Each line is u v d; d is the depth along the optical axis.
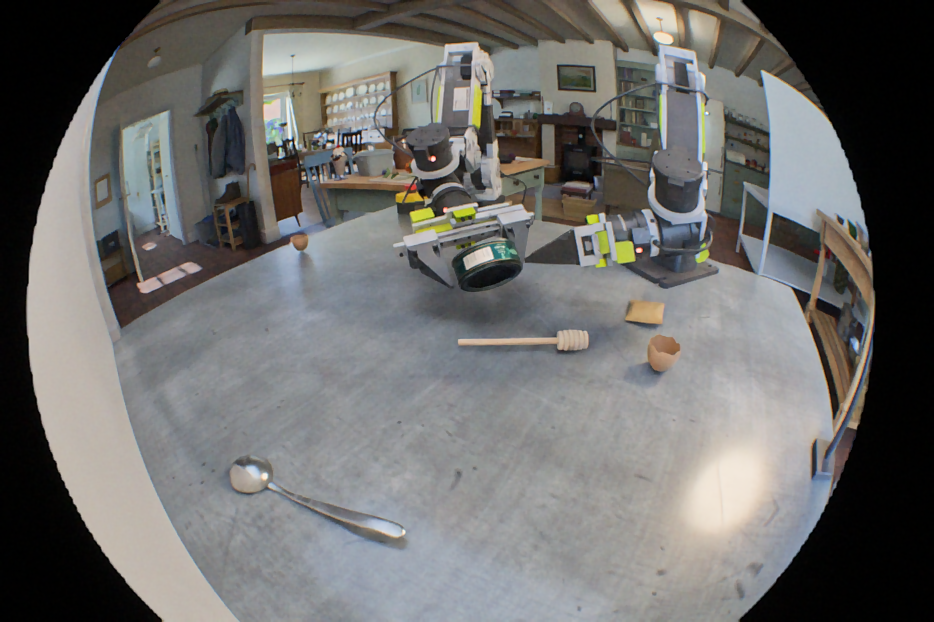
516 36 4.513
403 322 0.506
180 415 0.333
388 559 0.215
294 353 0.448
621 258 0.364
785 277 1.872
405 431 0.332
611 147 5.151
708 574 0.154
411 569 0.208
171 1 0.800
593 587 0.180
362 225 0.953
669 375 0.372
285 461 0.294
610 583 0.180
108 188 2.676
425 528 0.240
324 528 0.236
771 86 1.188
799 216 1.510
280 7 2.326
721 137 3.753
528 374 0.398
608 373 0.388
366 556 0.217
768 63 1.919
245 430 0.325
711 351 0.401
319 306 0.559
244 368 0.419
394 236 0.848
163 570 0.096
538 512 0.247
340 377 0.405
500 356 0.429
